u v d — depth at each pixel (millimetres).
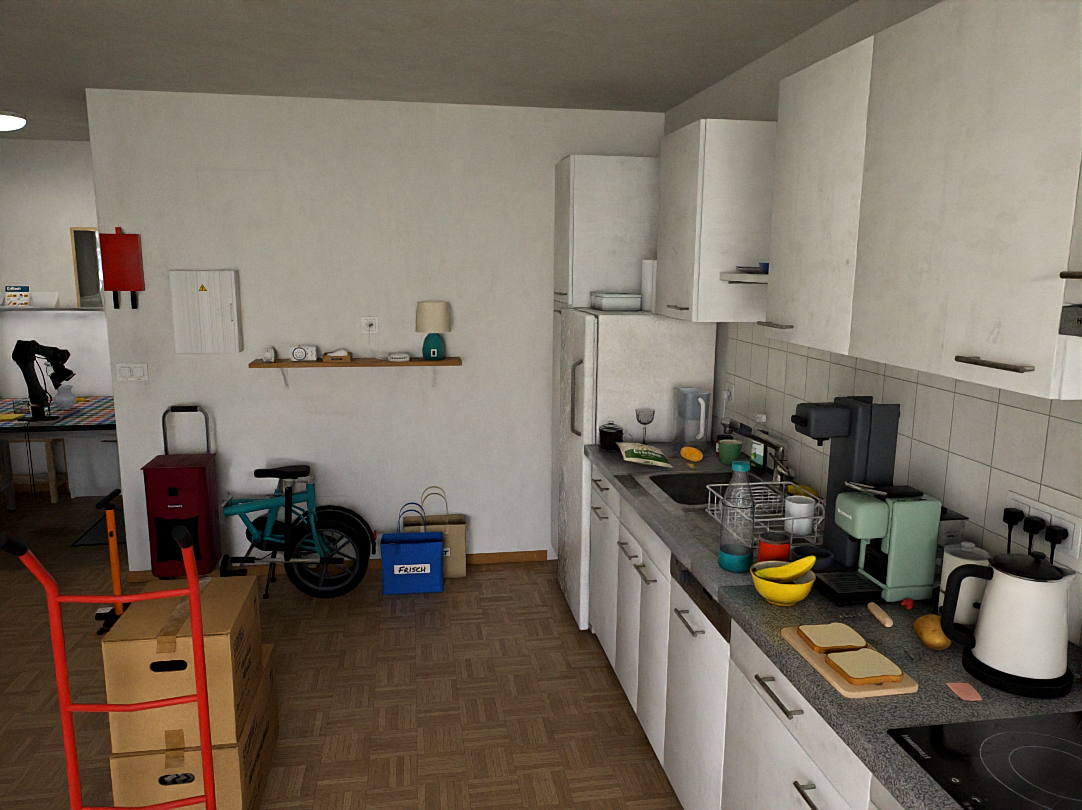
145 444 4010
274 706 2748
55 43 2914
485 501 4363
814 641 1569
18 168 5323
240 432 4078
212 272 3824
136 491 4045
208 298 3842
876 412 1904
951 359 1490
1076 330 1206
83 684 3129
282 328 4019
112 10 2518
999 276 1364
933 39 1521
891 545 1776
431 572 4001
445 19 2577
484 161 4035
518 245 4140
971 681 1472
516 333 4223
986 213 1391
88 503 5429
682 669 2277
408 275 4075
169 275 3795
